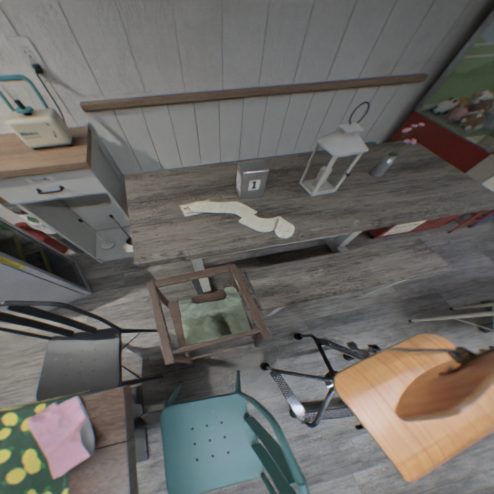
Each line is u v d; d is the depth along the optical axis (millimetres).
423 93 1109
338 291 937
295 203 815
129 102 843
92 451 410
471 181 887
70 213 1310
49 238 1447
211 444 657
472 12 832
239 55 810
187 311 822
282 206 807
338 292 934
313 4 724
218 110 951
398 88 1024
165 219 770
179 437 666
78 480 404
